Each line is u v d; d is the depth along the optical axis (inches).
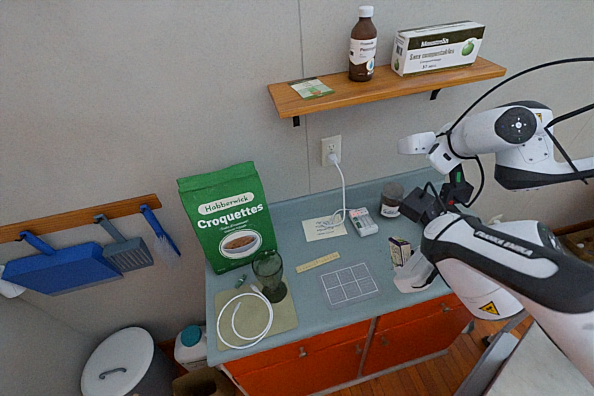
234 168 30.51
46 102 25.52
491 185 52.84
